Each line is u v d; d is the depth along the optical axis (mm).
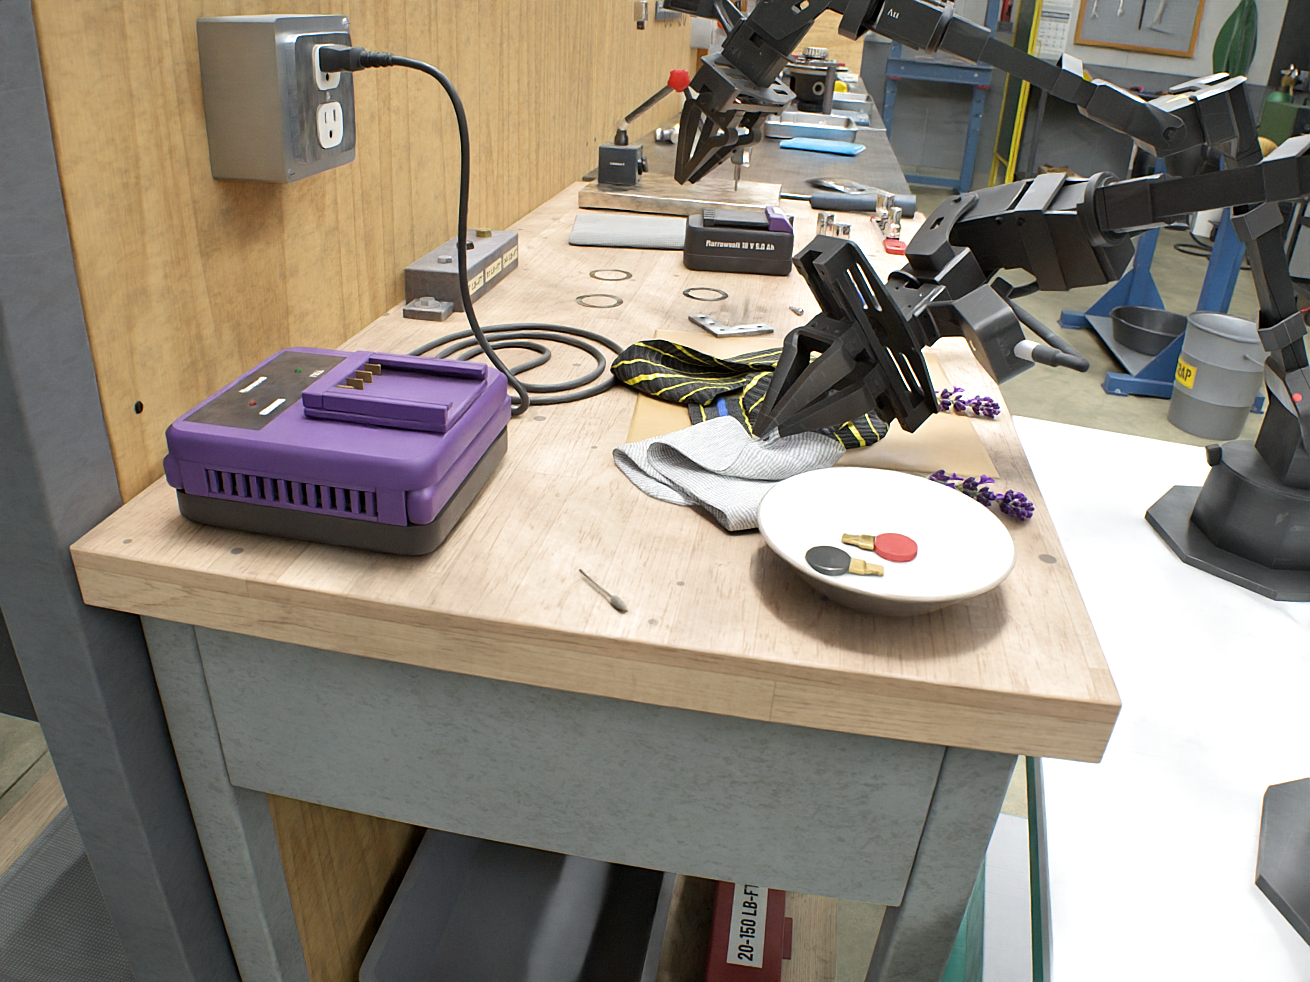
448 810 596
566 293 990
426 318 892
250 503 523
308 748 594
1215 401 3009
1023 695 449
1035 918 529
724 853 570
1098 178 563
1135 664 703
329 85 622
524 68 1230
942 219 641
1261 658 714
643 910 1181
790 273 1110
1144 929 488
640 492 610
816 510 563
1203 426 3062
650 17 2034
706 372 783
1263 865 517
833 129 2187
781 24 774
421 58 909
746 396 720
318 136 620
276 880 706
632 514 585
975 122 6563
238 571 505
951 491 564
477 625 486
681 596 509
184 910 671
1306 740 628
